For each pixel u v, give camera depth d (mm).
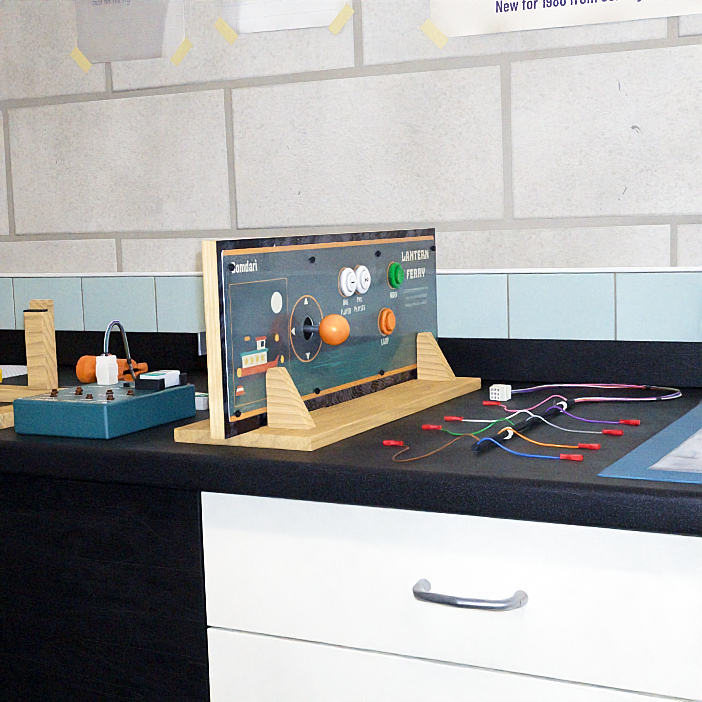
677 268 1581
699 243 1573
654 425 1325
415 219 1755
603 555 1071
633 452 1173
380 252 1526
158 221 1965
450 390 1550
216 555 1266
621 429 1308
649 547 1052
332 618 1208
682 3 1549
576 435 1281
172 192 1946
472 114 1698
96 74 1990
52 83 2033
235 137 1879
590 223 1638
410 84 1736
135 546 1314
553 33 1633
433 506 1121
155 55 1929
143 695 1331
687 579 1039
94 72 1991
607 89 1607
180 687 1307
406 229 1633
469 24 1683
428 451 1220
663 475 1069
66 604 1369
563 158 1645
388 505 1143
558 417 1396
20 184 2089
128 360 1547
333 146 1803
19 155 2083
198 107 1906
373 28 1753
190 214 1935
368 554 1181
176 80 1918
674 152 1576
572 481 1065
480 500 1098
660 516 1024
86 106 2006
